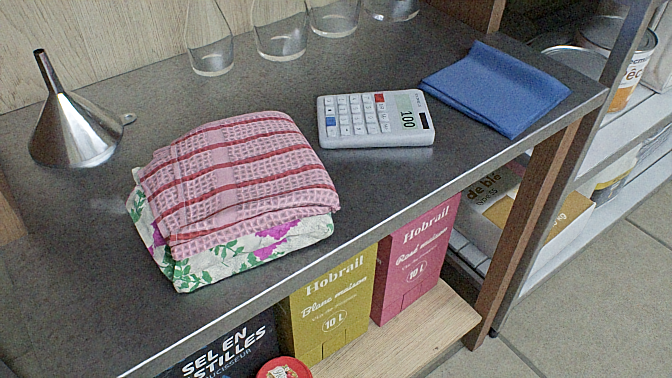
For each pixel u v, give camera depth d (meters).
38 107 0.696
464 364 1.277
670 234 1.580
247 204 0.482
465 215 1.304
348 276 0.947
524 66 0.727
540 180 0.870
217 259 0.479
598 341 1.323
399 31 0.851
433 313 1.197
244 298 0.485
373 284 1.092
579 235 1.367
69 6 0.657
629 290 1.434
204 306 0.478
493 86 0.724
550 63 0.784
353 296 1.010
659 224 1.609
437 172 0.610
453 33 0.848
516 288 1.156
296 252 0.524
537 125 0.675
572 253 1.325
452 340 1.149
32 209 0.563
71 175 0.602
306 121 0.677
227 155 0.549
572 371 1.266
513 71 0.734
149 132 0.659
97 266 0.509
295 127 0.598
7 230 0.520
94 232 0.540
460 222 1.339
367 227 0.548
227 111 0.692
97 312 0.473
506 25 1.058
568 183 0.915
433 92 0.714
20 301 0.480
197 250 0.473
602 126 1.068
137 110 0.692
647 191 1.487
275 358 0.995
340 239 0.536
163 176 0.544
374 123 0.649
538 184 0.877
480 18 0.841
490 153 0.635
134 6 0.708
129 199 0.551
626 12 1.125
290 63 0.778
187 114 0.686
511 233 0.986
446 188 0.599
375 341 1.146
